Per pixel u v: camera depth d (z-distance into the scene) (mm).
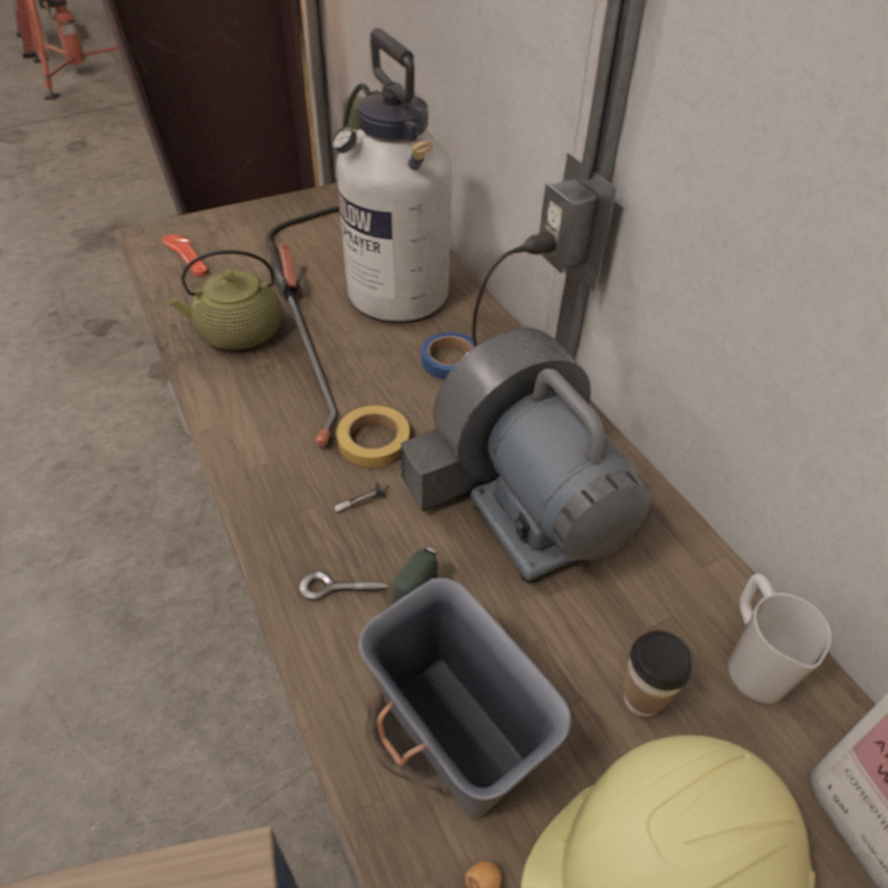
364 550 1002
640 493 863
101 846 1549
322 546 1005
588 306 1213
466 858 742
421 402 1213
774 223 831
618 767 697
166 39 1678
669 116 924
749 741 832
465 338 1298
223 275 1244
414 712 715
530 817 771
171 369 1254
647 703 812
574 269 1166
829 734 838
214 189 1961
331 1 1812
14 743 1695
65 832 1566
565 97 1104
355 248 1275
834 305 794
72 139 3932
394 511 1050
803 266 814
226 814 1607
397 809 774
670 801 631
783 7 733
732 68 814
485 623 777
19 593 1980
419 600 797
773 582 1019
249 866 702
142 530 2139
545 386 917
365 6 1638
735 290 914
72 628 1913
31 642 1880
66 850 1541
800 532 943
